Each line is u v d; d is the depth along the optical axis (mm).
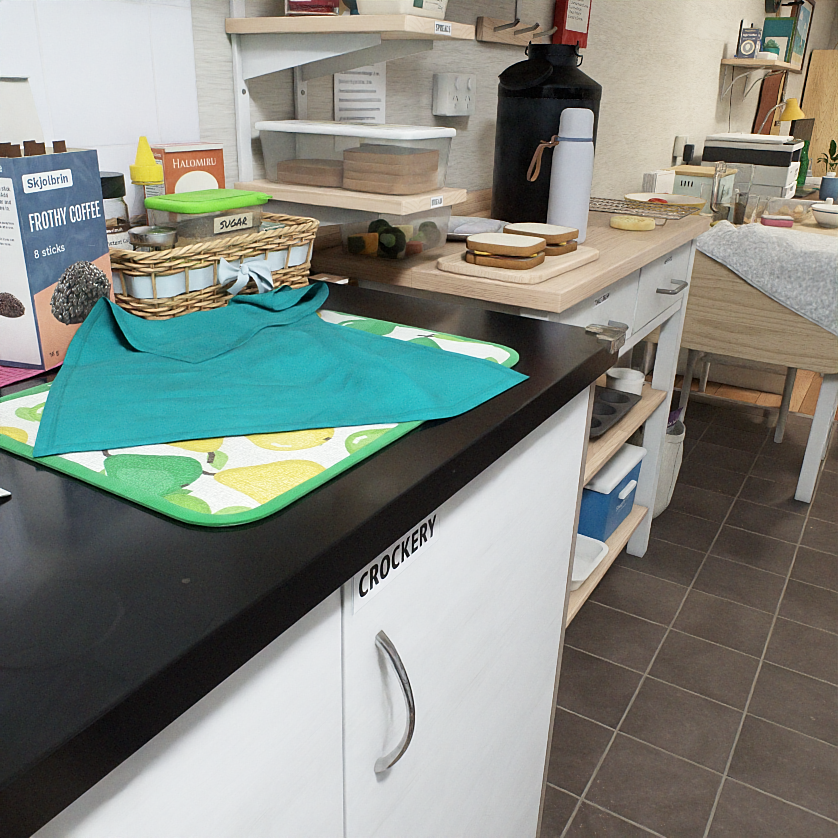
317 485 496
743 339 2293
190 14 992
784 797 1393
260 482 490
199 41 1022
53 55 851
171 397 612
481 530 675
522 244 1145
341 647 518
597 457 1563
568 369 722
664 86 2777
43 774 298
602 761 1459
